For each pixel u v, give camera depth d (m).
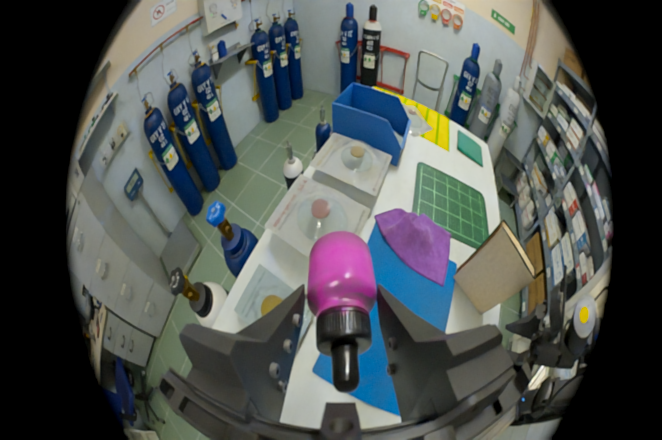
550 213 0.842
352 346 0.096
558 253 0.639
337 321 0.097
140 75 0.531
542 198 1.094
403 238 0.436
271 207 1.635
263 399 0.055
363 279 0.112
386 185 0.542
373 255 0.434
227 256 0.492
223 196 1.709
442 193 0.530
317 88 2.719
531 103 0.957
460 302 0.371
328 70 2.413
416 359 0.061
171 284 0.299
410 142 0.649
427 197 0.520
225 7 0.936
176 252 1.290
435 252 0.429
